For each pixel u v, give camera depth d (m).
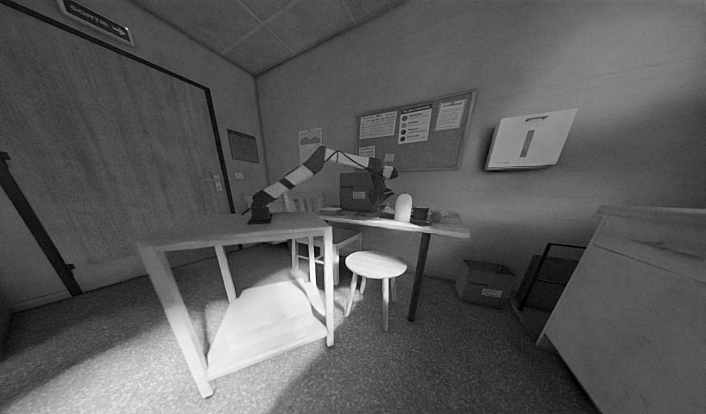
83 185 0.997
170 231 0.446
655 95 0.701
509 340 0.793
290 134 1.671
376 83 1.184
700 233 0.356
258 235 0.464
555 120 0.767
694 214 0.355
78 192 0.987
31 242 0.896
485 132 0.982
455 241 1.218
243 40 1.282
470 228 1.150
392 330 0.834
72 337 0.754
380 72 1.154
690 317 0.347
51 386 0.570
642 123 0.732
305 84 1.446
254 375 0.619
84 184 0.999
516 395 0.577
